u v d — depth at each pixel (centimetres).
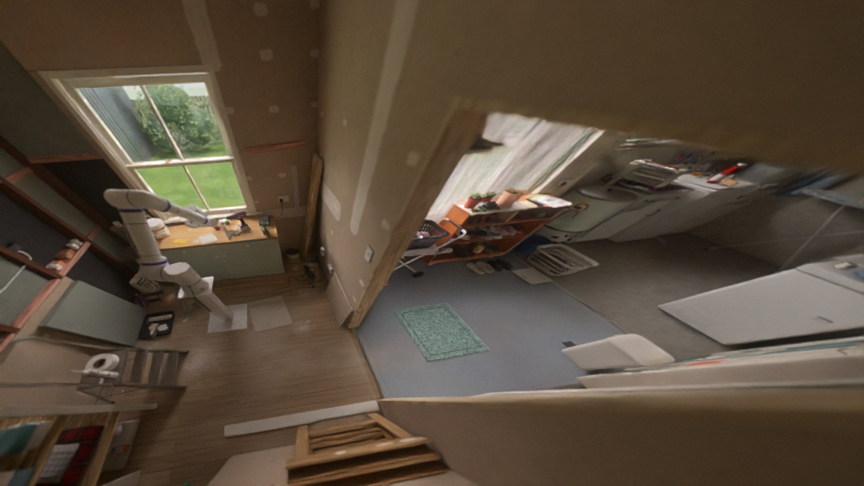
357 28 84.8
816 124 19.2
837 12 17.7
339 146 130.1
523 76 38.3
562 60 33.3
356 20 84.3
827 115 18.8
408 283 255.2
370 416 152.4
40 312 148.0
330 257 219.6
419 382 176.4
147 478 139.5
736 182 218.9
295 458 97.0
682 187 234.8
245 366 190.0
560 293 238.1
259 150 171.1
